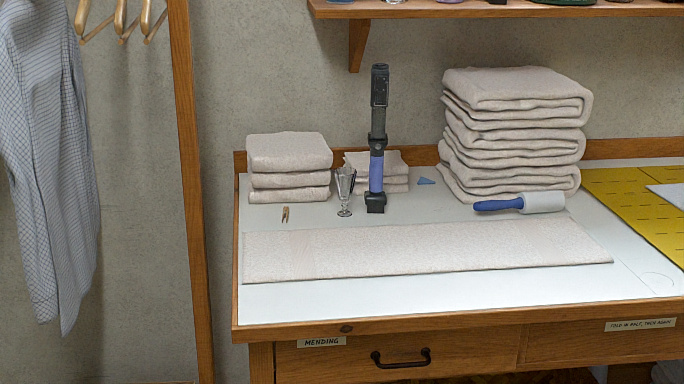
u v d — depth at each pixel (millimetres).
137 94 1725
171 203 1855
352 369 1262
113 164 1789
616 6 1597
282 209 1615
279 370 1240
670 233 1506
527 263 1371
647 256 1424
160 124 1764
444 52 1793
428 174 1836
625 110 1933
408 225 1520
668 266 1386
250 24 1695
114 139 1763
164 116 1757
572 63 1854
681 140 1972
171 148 1794
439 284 1307
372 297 1261
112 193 1820
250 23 1694
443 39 1778
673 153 1985
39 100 1355
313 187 1641
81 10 1220
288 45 1729
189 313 1999
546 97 1573
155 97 1735
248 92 1763
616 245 1468
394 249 1413
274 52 1731
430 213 1606
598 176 1816
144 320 1988
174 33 1408
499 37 1797
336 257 1378
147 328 2000
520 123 1591
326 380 1264
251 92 1764
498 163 1612
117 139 1764
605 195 1698
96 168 1787
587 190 1749
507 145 1603
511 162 1619
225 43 1705
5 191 1778
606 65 1871
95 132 1749
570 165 1657
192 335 2031
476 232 1492
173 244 1904
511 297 1268
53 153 1436
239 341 1172
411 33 1760
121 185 1815
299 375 1251
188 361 2065
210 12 1671
